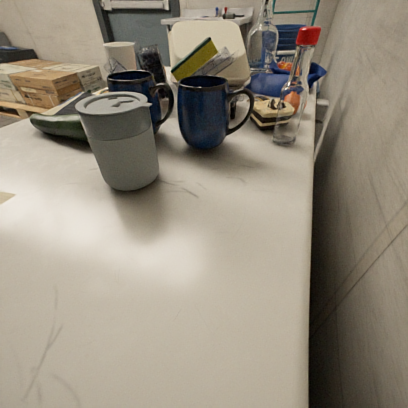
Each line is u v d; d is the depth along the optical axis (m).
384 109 0.387
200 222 0.278
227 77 0.619
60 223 0.281
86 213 0.294
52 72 2.700
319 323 0.450
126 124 0.257
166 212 0.293
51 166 0.382
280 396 0.155
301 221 0.277
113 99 0.291
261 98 0.574
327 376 0.364
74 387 0.162
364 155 0.422
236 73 0.616
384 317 0.252
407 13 0.415
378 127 0.391
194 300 0.205
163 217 0.286
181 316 0.195
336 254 0.444
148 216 0.288
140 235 0.264
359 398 0.270
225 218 0.283
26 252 0.249
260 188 0.327
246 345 0.178
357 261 0.345
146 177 0.313
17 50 3.216
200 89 0.325
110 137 0.260
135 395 0.157
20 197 0.321
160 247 0.251
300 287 0.213
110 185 0.315
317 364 0.415
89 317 0.196
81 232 0.269
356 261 0.349
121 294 0.211
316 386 0.400
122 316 0.196
